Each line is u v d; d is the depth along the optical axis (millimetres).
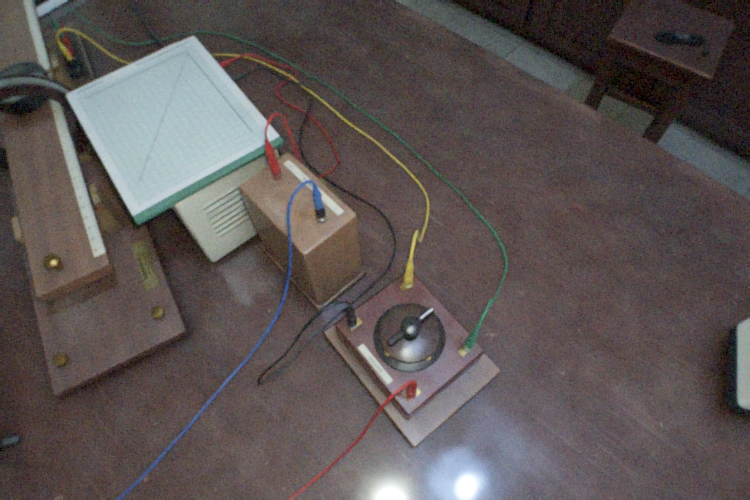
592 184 810
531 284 720
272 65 959
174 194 594
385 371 595
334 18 1032
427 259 742
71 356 640
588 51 2089
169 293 686
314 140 861
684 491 579
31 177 695
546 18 2120
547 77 2211
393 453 606
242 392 644
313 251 565
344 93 918
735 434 610
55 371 630
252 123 651
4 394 642
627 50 1443
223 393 644
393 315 615
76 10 1063
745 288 713
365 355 605
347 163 834
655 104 2100
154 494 582
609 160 835
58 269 615
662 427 617
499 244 754
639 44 1396
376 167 830
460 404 618
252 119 655
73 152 717
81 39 1011
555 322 690
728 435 610
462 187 808
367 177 819
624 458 599
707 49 1329
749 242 753
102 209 688
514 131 869
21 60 825
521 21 2220
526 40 2341
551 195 799
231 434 618
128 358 640
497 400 637
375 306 638
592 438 612
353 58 967
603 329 684
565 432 616
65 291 622
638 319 691
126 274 701
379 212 782
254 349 662
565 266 734
